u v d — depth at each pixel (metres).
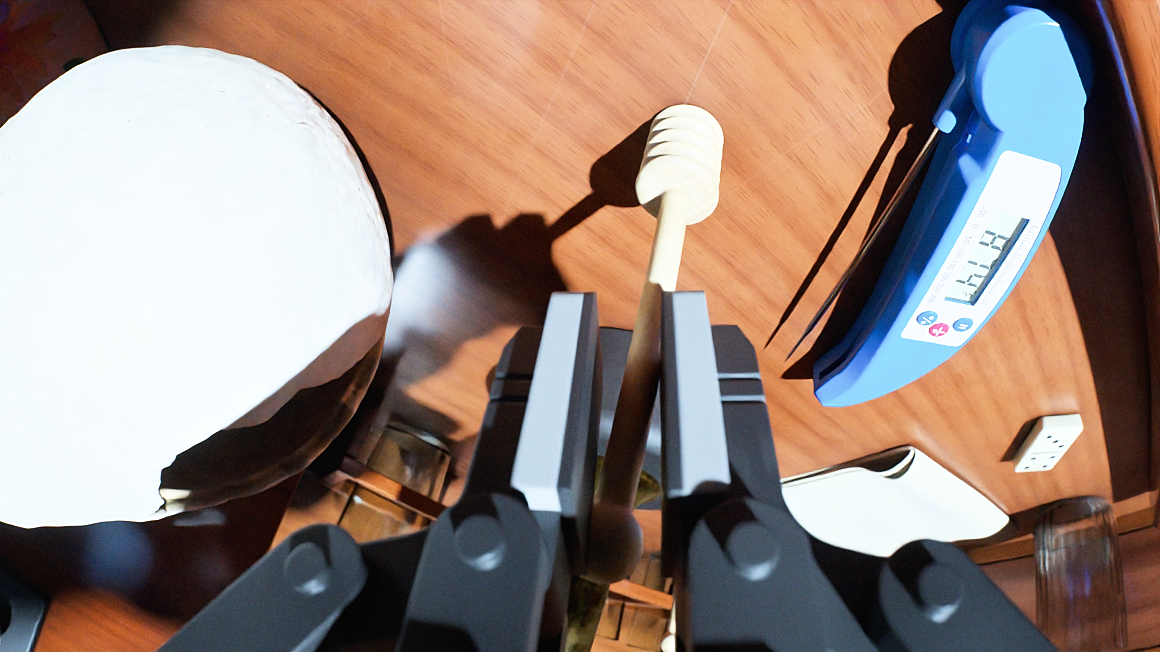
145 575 0.210
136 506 0.091
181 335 0.080
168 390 0.080
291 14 0.130
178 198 0.078
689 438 0.057
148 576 0.211
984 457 0.220
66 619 0.170
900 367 0.155
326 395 0.166
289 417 0.167
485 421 0.067
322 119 0.121
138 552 0.212
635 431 0.083
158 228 0.076
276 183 0.095
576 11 0.115
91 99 0.072
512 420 0.067
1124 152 0.077
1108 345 0.136
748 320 0.189
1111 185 0.095
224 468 0.139
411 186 0.180
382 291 0.134
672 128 0.125
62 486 0.076
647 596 0.424
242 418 0.094
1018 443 0.202
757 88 0.118
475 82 0.139
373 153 0.171
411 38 0.131
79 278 0.067
